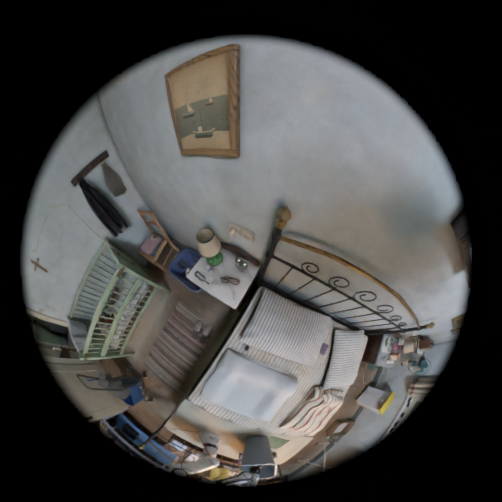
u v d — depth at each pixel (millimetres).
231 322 1373
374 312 479
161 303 1427
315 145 198
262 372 654
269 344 707
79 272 553
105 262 896
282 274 868
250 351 770
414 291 230
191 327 1316
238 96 139
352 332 722
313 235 454
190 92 123
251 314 898
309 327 740
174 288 1533
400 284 289
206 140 293
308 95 89
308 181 297
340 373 547
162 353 1115
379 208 208
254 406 530
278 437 319
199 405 520
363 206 242
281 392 535
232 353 729
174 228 1327
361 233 308
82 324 503
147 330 1233
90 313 699
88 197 411
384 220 217
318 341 697
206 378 655
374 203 210
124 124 222
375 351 574
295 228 480
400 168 87
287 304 843
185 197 686
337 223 347
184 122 236
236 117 197
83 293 617
